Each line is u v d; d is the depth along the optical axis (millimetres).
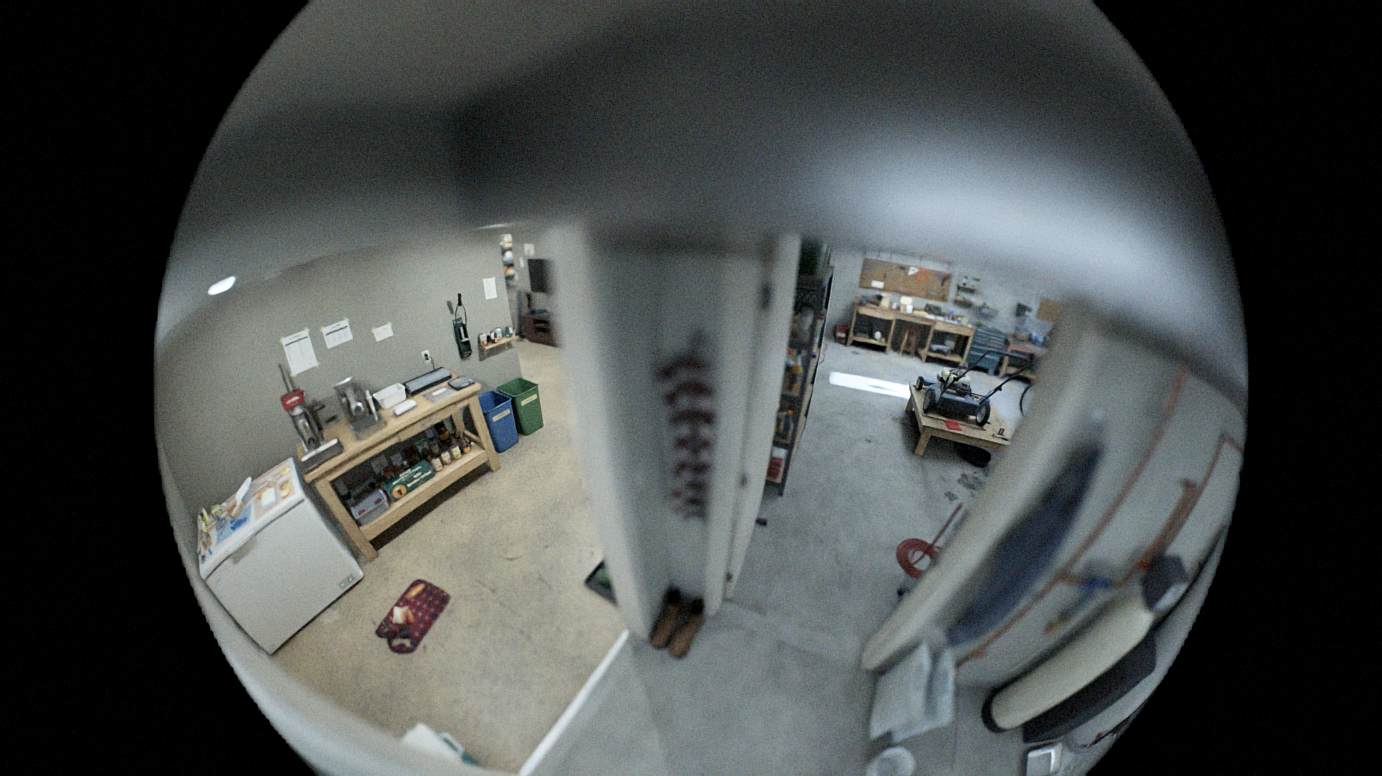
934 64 145
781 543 2238
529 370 4818
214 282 114
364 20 82
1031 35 92
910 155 183
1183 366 323
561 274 755
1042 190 148
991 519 814
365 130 243
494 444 2954
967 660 980
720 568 1502
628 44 224
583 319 781
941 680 927
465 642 1386
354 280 1721
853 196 215
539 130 301
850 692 1278
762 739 1103
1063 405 603
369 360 1966
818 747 1038
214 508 630
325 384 1651
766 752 1042
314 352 1536
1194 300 86
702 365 962
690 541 1508
